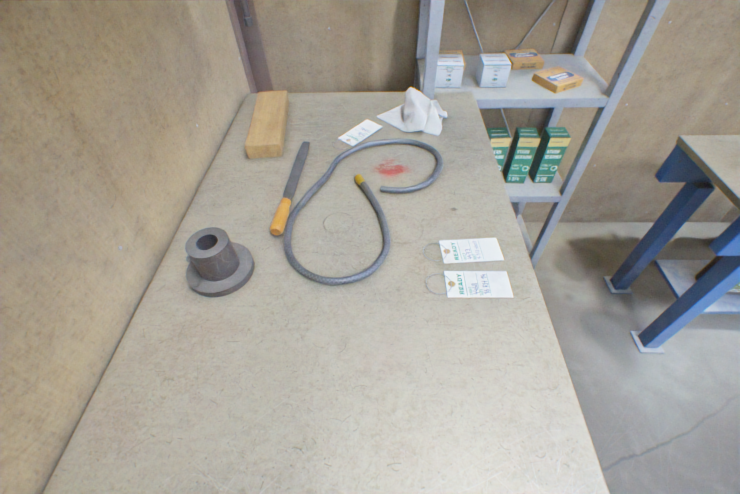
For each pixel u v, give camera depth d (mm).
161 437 530
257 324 648
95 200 591
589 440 514
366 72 1456
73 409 550
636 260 1591
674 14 1282
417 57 1373
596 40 1350
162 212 770
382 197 862
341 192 878
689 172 1267
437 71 1173
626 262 1657
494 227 790
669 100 1514
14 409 461
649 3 973
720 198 1897
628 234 1983
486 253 740
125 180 660
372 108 1137
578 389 1449
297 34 1358
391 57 1411
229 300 682
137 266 692
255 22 1322
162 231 771
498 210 824
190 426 539
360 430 530
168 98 791
